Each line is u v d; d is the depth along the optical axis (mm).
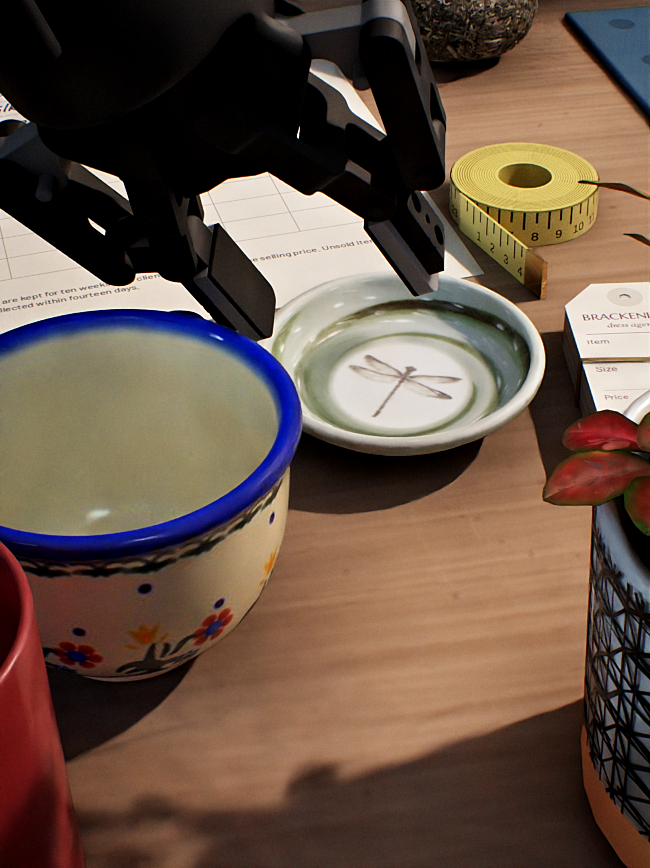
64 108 397
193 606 409
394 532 498
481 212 623
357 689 446
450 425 525
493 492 512
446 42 740
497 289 607
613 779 370
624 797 367
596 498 328
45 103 398
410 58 413
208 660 456
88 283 618
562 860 397
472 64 771
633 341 545
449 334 561
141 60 386
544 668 450
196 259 486
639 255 625
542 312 594
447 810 411
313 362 551
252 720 437
